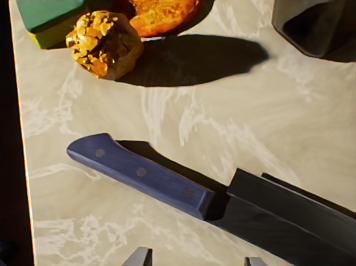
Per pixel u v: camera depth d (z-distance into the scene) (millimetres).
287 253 217
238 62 305
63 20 337
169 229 246
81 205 267
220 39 321
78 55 289
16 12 395
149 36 335
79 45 283
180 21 333
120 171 258
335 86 276
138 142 285
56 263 249
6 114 1387
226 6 340
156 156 275
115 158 264
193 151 272
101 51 282
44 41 347
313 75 285
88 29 282
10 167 1262
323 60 290
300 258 214
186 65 314
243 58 306
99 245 250
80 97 319
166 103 298
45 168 289
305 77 285
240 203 237
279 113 274
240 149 265
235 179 246
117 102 308
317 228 221
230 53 311
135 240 247
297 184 245
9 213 1174
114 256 244
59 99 322
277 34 312
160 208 254
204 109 288
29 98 329
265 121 273
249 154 262
